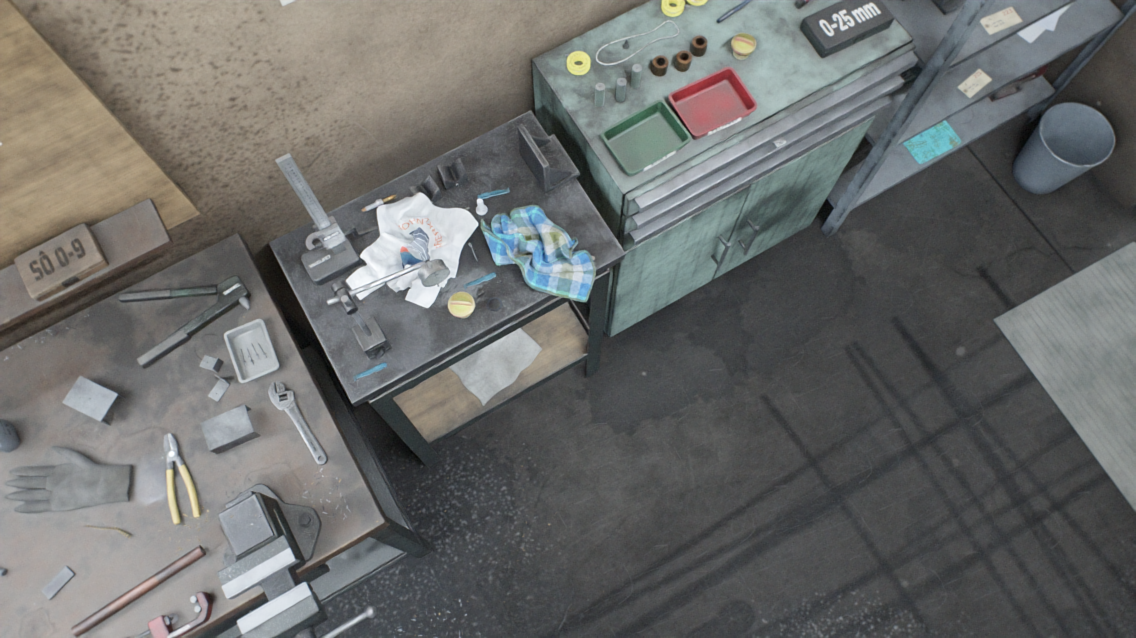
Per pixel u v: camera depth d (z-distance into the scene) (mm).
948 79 2349
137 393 1729
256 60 1480
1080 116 2679
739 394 2604
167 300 1793
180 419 1711
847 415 2581
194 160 1612
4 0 1114
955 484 2513
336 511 1651
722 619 2398
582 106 1832
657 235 2039
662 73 1844
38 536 1640
